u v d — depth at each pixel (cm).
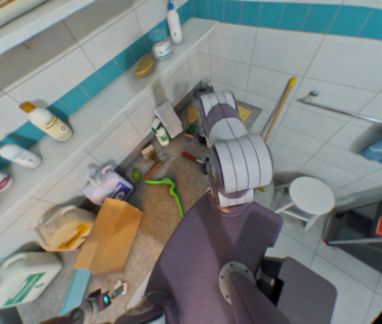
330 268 137.8
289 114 111.1
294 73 90.3
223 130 30.6
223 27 95.4
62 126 61.7
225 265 43.3
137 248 88.4
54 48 58.9
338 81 81.4
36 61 56.9
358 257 128.3
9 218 73.5
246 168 25.2
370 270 133.3
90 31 64.7
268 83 103.8
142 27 79.9
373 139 91.6
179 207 93.2
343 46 71.4
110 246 73.7
